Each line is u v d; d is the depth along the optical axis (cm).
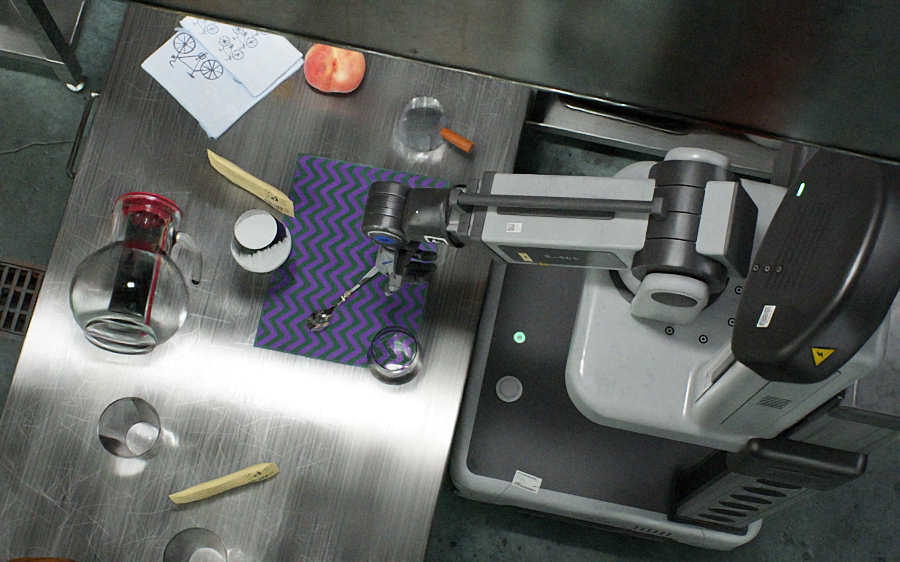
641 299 182.4
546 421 272.7
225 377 229.9
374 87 242.4
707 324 191.4
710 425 185.9
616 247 179.3
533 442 271.7
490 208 188.4
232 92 240.9
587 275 193.9
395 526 224.2
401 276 200.4
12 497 224.9
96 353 230.7
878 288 124.0
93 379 229.6
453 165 239.0
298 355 230.8
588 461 270.8
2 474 225.8
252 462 226.5
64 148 313.3
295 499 225.1
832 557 292.6
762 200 195.7
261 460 226.6
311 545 223.4
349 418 228.4
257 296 233.2
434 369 230.4
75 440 227.2
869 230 124.0
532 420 272.7
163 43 244.1
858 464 186.0
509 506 294.7
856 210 126.3
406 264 212.2
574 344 191.5
